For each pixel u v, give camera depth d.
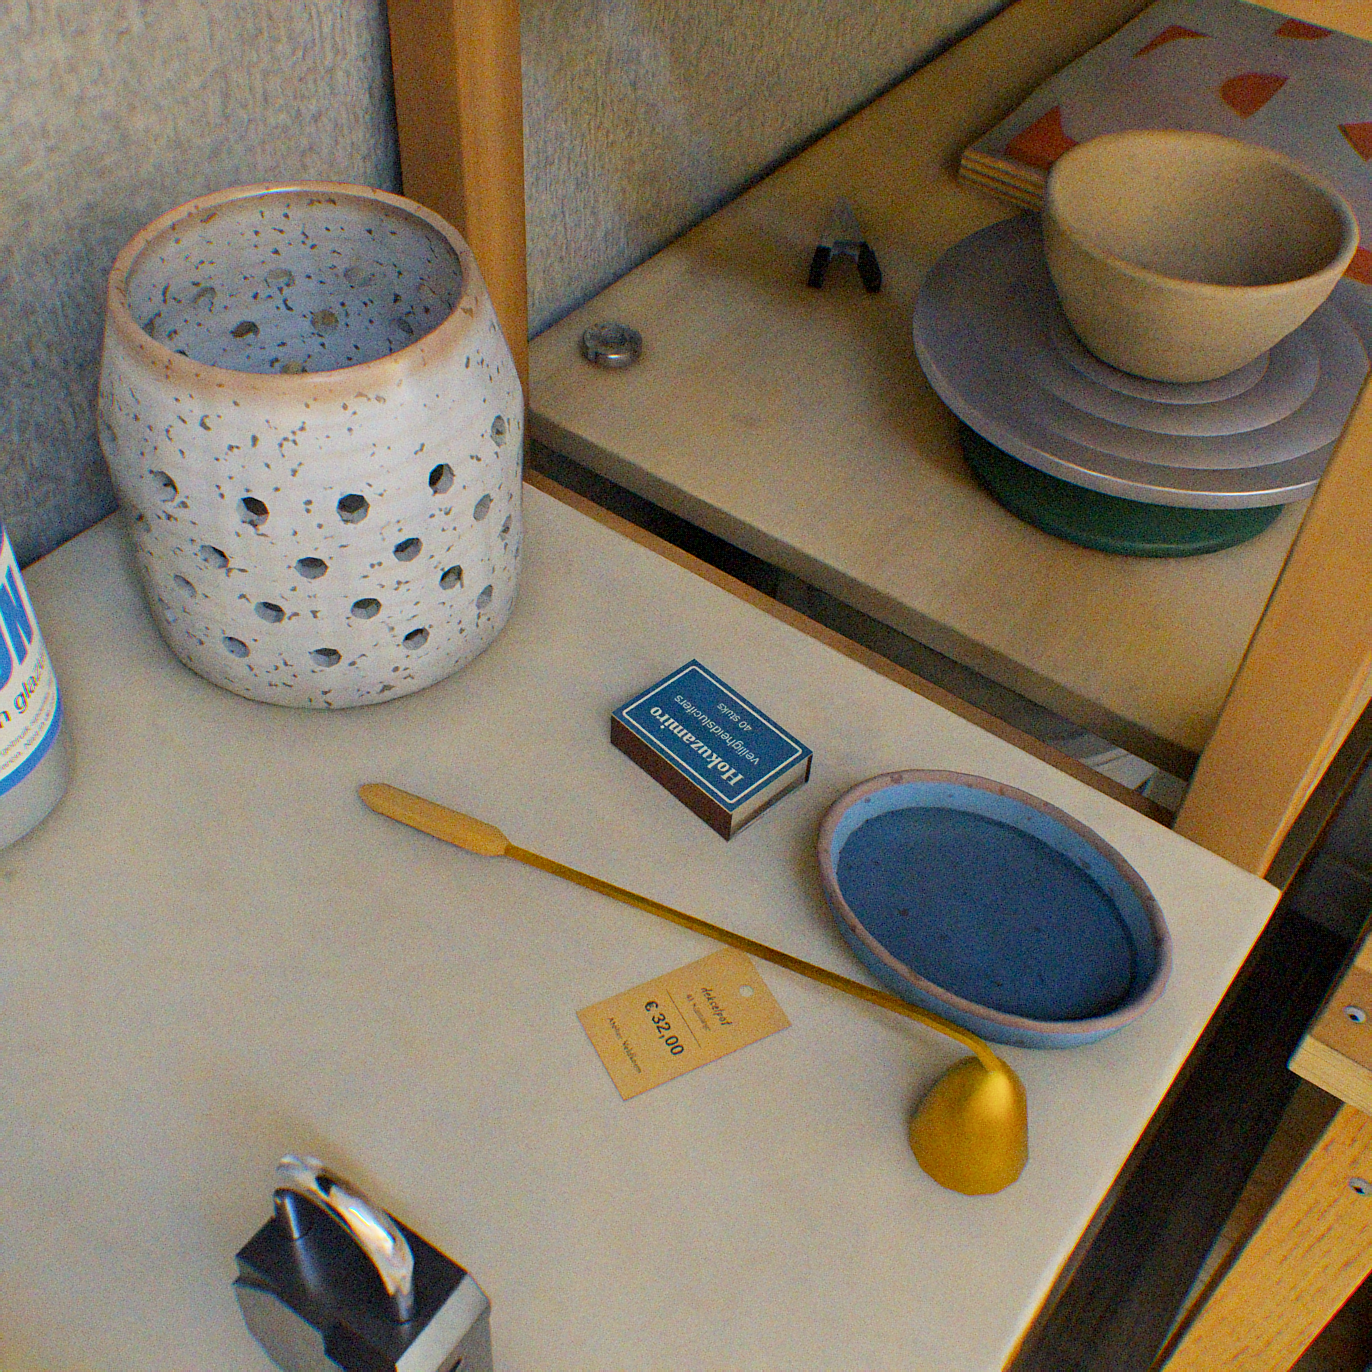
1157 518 0.669
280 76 0.575
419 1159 0.420
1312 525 0.474
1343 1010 0.582
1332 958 1.516
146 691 0.524
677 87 0.783
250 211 0.505
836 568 0.658
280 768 0.505
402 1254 0.318
